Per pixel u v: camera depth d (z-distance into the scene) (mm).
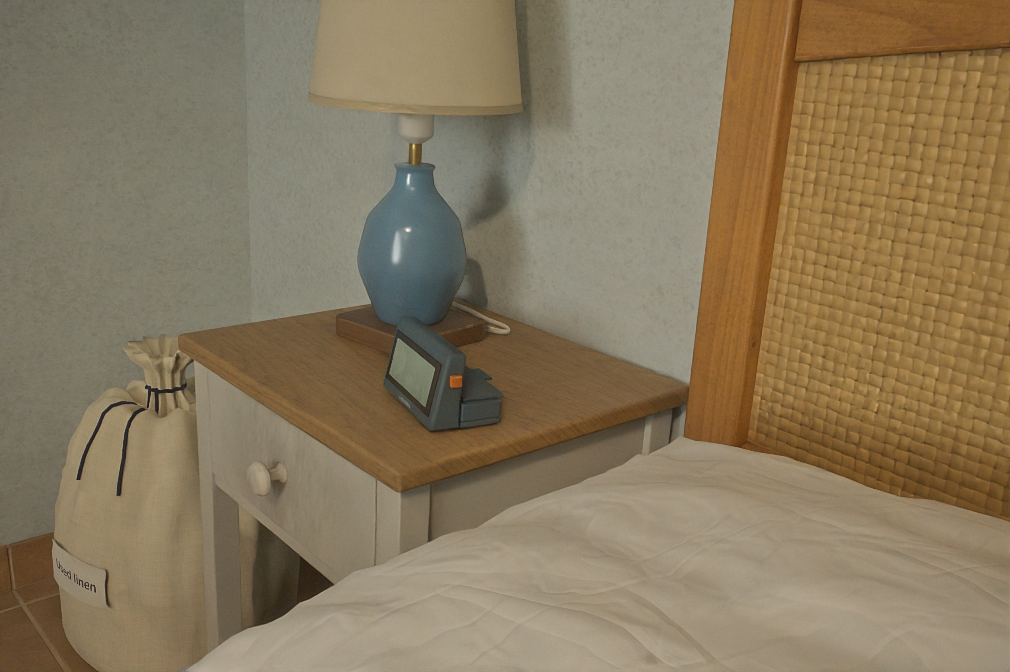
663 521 544
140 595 1306
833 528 523
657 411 965
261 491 923
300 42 1489
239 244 1710
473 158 1220
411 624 467
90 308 1570
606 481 623
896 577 478
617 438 970
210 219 1663
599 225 1074
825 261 825
